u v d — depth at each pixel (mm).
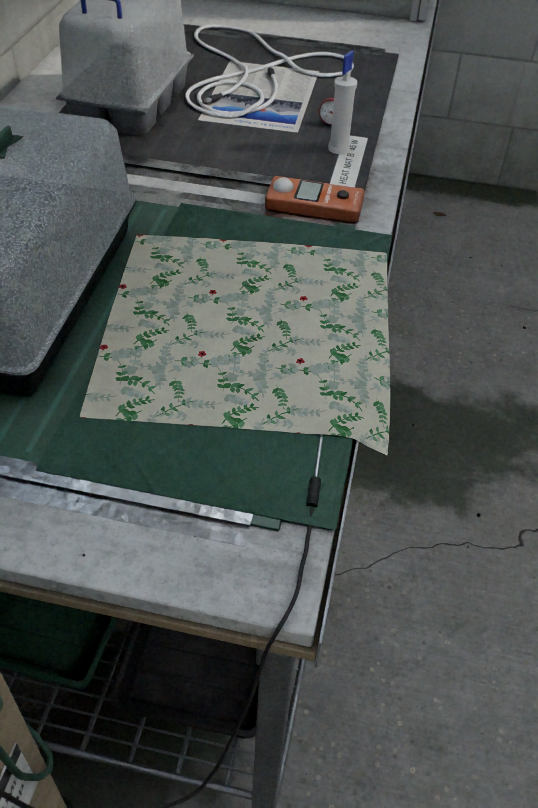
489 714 1527
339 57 1575
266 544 787
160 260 1094
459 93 2668
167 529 795
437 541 1799
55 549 775
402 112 1437
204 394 919
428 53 1681
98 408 898
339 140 1302
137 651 1306
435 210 2747
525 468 1956
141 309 1021
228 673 1314
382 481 1913
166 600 741
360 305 1041
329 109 1368
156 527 796
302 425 891
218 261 1097
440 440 2011
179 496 818
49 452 853
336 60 1572
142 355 961
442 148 2820
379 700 1539
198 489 825
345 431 885
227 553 778
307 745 1475
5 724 635
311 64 1556
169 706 1271
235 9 1749
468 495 1893
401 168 1300
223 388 927
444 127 2763
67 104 1330
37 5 1508
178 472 840
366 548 1779
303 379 940
